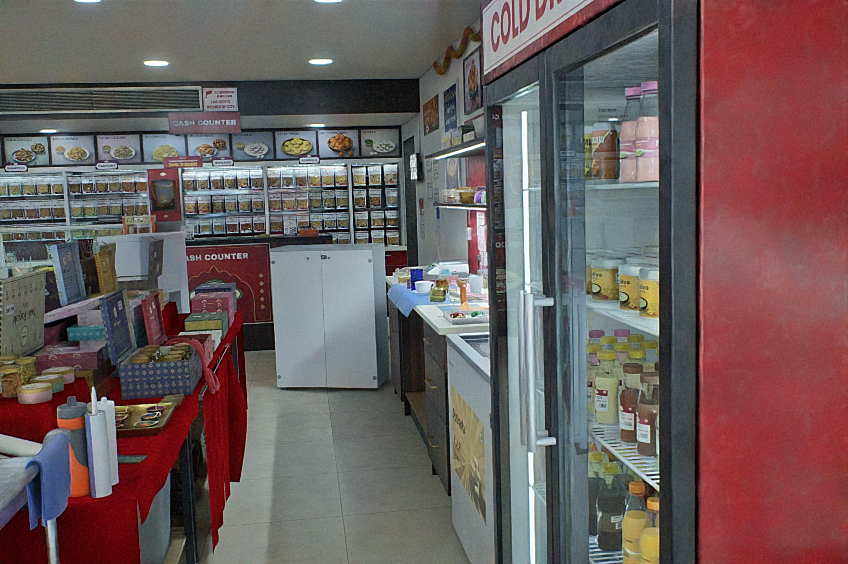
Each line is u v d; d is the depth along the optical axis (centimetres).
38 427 246.4
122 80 755.5
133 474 222.3
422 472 427.8
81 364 300.9
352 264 600.8
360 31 568.4
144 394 309.1
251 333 780.9
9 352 297.0
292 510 381.5
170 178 934.3
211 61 669.5
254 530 359.9
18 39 556.7
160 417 279.2
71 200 925.0
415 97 808.0
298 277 609.9
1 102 755.4
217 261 769.0
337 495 398.8
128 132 923.8
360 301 602.8
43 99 758.8
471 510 303.5
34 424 246.0
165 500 297.4
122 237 542.1
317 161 956.7
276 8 491.7
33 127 845.5
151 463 231.2
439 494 395.6
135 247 540.3
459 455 322.9
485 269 539.8
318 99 794.8
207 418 333.2
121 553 203.3
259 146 947.5
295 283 610.9
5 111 761.2
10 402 251.0
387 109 805.3
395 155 971.1
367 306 602.2
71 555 201.8
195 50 618.7
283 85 788.7
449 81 645.3
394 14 518.8
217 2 472.0
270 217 969.5
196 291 509.4
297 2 478.5
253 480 424.2
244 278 774.2
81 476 205.5
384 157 967.9
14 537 199.7
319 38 588.4
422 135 802.2
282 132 949.6
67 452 180.4
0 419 244.9
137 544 203.8
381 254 624.4
